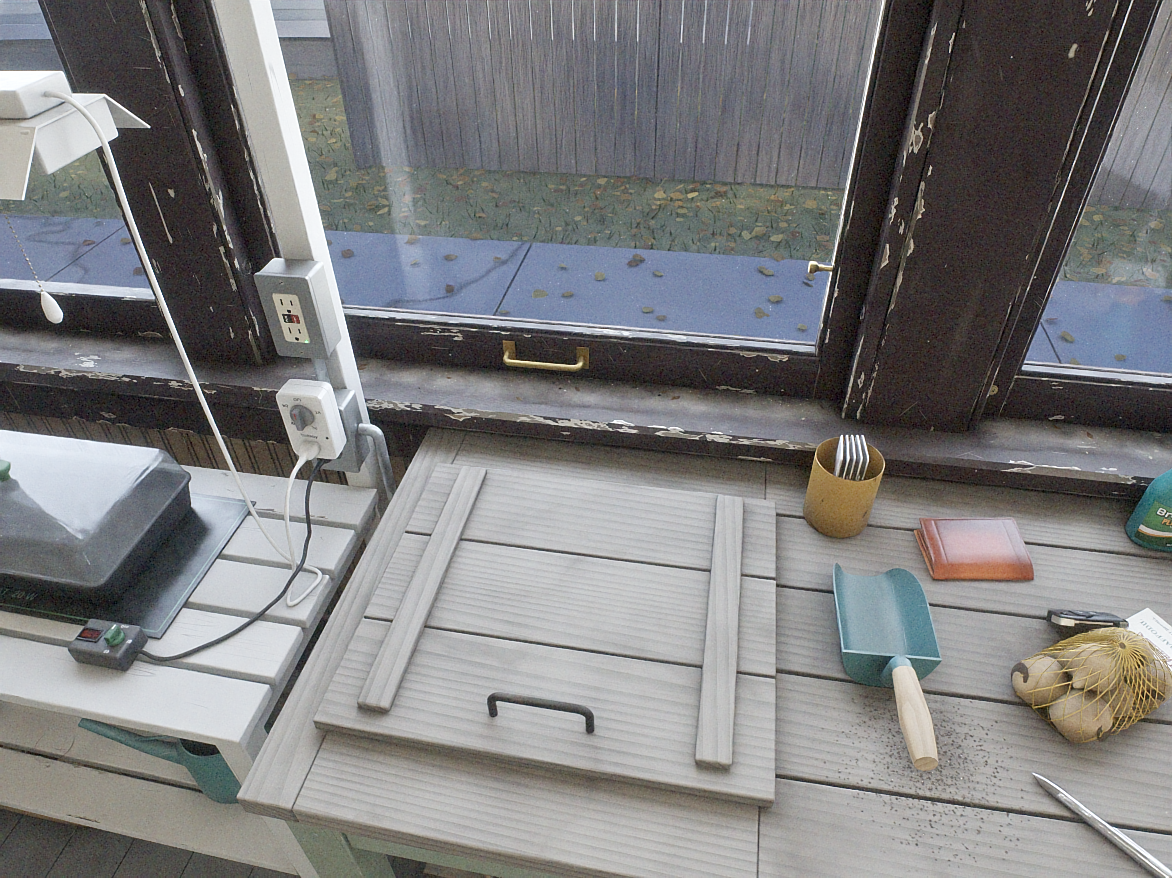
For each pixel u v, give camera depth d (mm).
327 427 994
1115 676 745
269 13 790
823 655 860
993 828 709
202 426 1306
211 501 1154
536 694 811
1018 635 872
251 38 778
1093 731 738
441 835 720
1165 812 713
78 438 1421
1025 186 835
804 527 1009
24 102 643
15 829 1573
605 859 700
